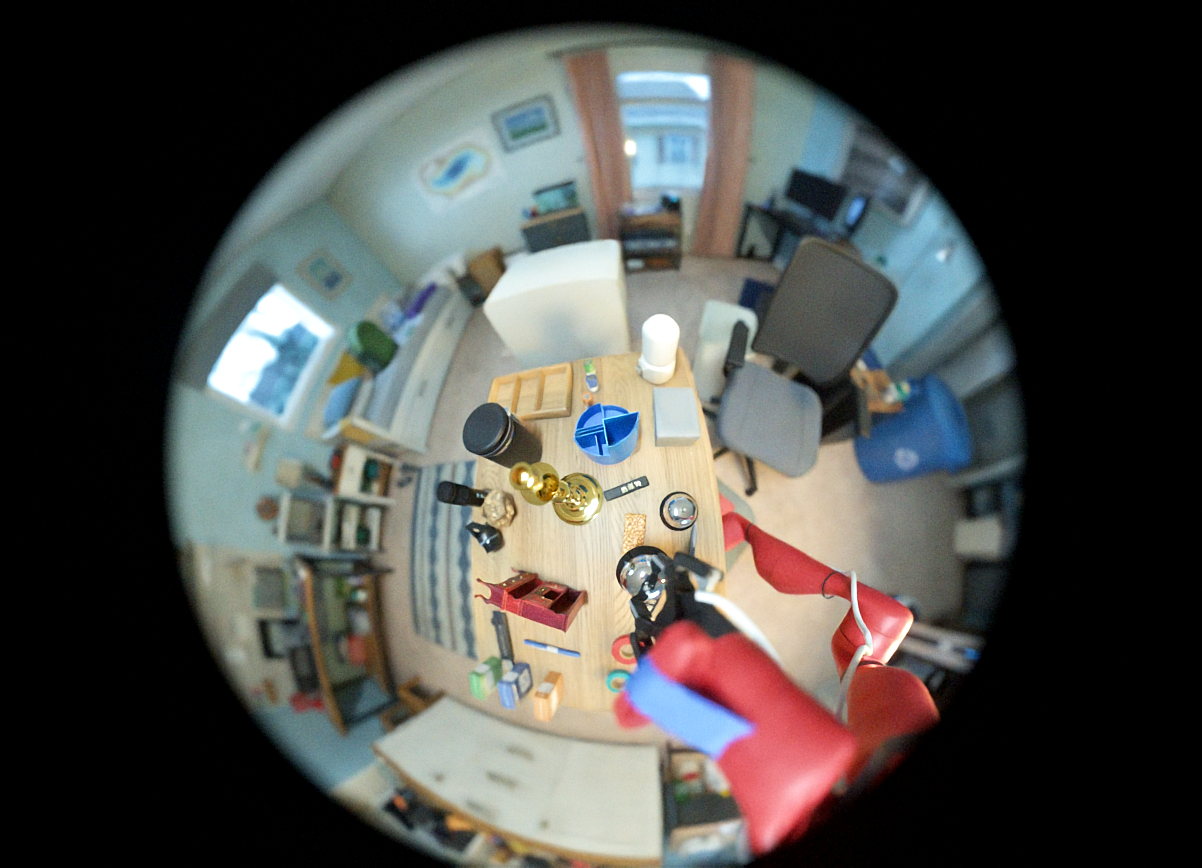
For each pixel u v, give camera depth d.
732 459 1.125
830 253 0.258
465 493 0.400
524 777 0.359
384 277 1.479
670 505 0.392
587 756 0.546
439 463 1.530
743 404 0.734
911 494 0.654
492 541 0.433
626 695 0.084
